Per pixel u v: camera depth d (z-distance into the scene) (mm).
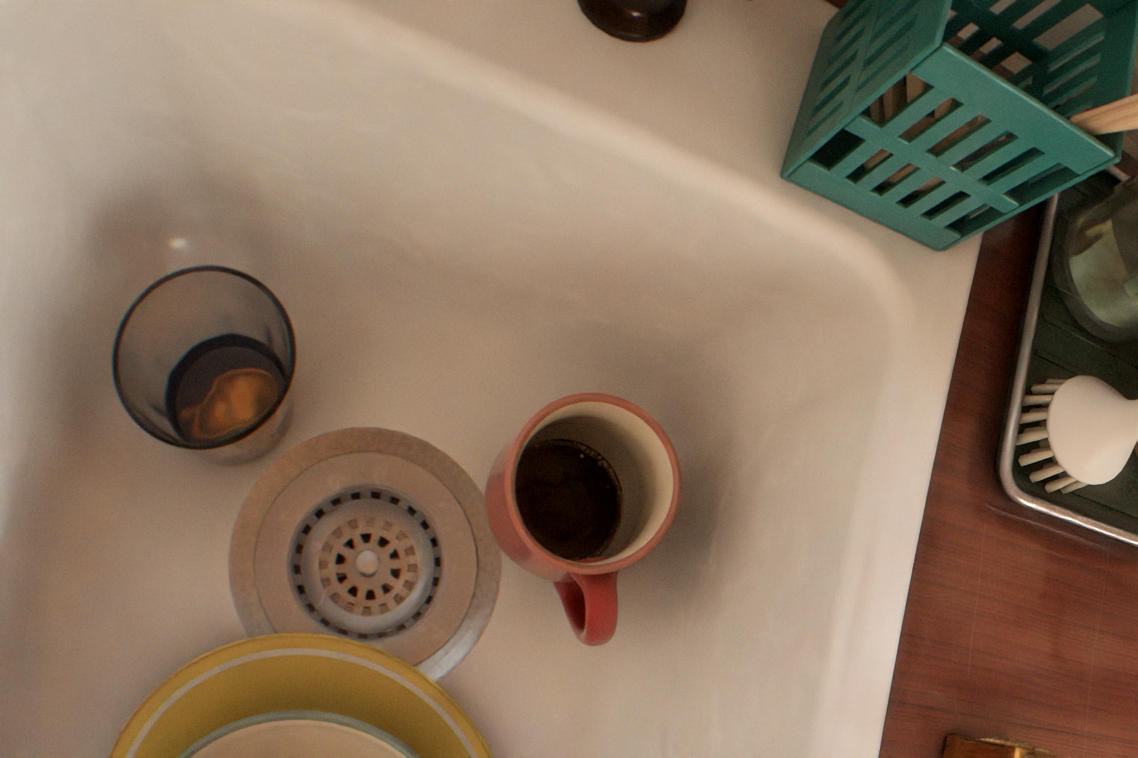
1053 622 419
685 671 432
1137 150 453
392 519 399
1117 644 446
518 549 374
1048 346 411
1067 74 317
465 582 407
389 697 370
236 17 195
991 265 394
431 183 293
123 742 282
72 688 277
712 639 417
